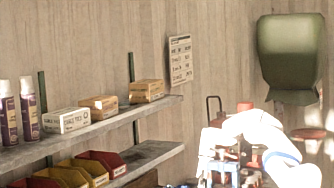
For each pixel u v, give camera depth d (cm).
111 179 240.0
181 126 342.4
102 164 240.9
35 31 232.9
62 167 233.8
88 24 259.8
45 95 233.7
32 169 235.0
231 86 411.0
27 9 229.7
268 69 433.8
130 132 293.1
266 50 428.8
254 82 456.5
